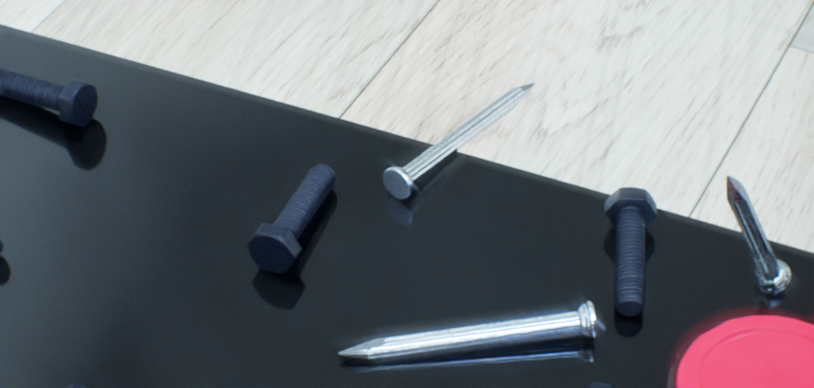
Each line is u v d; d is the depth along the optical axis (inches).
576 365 14.89
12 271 15.79
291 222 15.75
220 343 15.15
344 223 16.14
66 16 40.97
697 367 13.58
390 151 16.81
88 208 16.34
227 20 40.71
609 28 40.27
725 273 15.60
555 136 37.73
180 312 15.41
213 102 17.36
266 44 40.06
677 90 38.71
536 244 15.91
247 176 16.60
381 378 14.84
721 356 13.69
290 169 16.66
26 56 17.93
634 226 15.64
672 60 39.44
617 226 15.73
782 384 13.47
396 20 40.58
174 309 15.43
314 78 39.19
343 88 38.94
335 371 14.90
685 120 38.01
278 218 15.81
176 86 17.54
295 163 16.72
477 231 16.04
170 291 15.59
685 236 15.94
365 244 15.95
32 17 40.98
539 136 37.74
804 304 15.32
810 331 13.81
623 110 38.28
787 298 15.37
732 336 13.82
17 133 17.10
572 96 38.63
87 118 17.11
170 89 17.51
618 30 40.21
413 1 41.07
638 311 15.19
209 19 40.75
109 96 17.45
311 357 15.02
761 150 37.29
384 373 14.88
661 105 38.37
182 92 17.47
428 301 15.44
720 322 14.00
